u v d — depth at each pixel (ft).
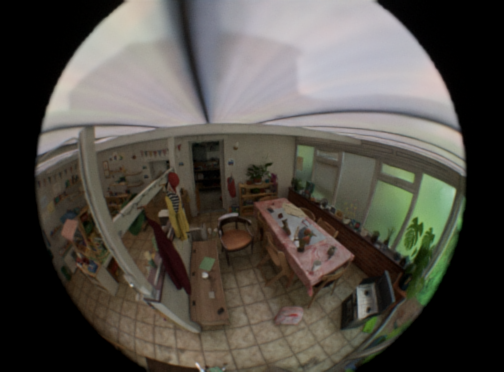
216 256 5.737
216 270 4.916
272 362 1.358
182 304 2.624
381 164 4.708
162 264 2.591
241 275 6.091
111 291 2.299
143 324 1.870
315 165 10.236
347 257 3.961
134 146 8.433
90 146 0.797
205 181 18.268
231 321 3.447
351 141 5.536
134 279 1.270
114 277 3.182
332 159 8.337
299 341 2.209
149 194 2.872
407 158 3.092
